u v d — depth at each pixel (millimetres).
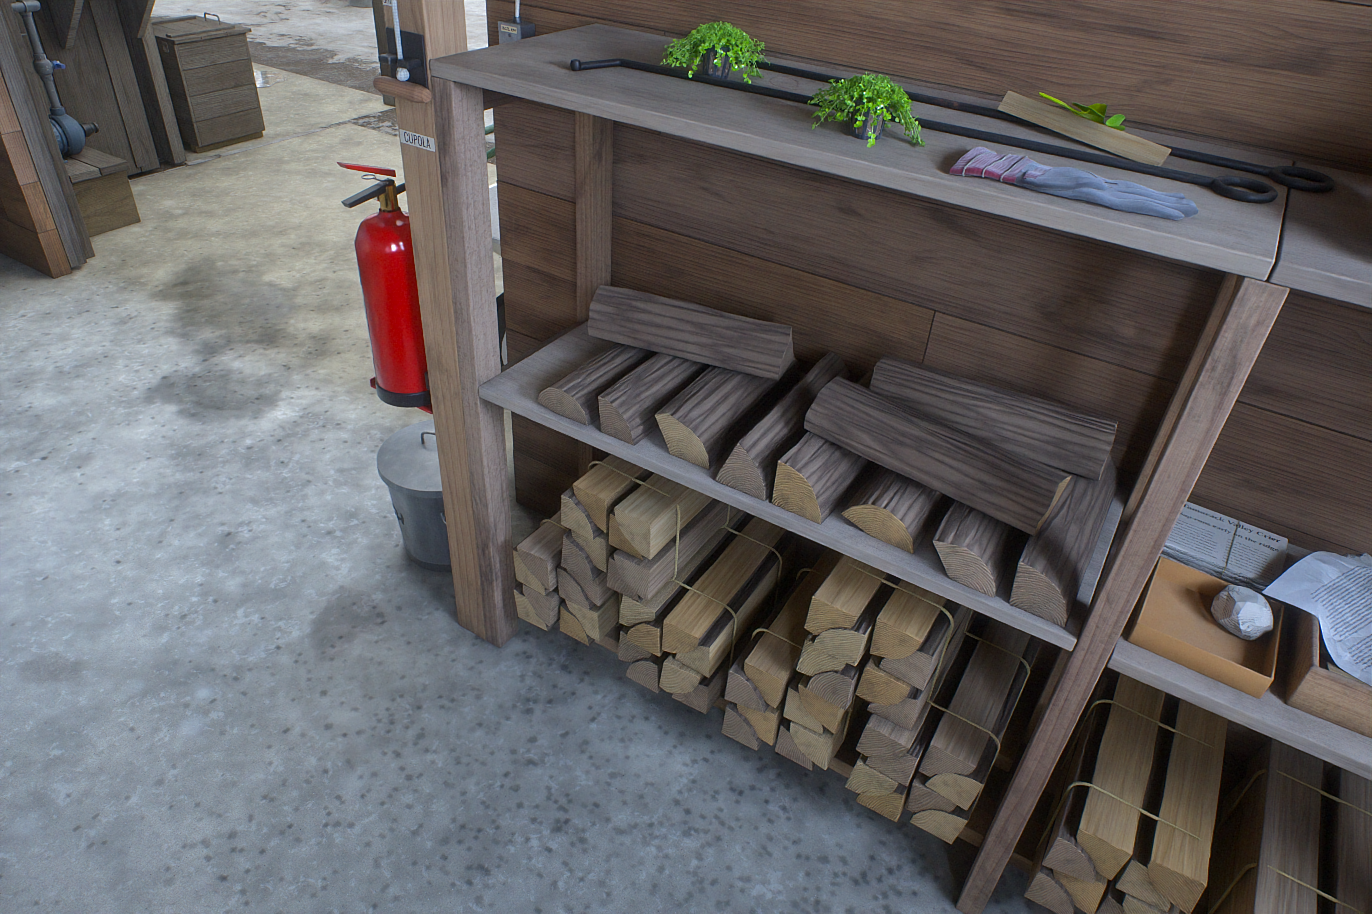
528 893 1679
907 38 1443
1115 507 1534
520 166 2003
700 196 1790
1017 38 1358
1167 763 1569
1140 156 1173
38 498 2499
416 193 1564
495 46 1504
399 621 2210
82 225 3673
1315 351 1343
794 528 1461
